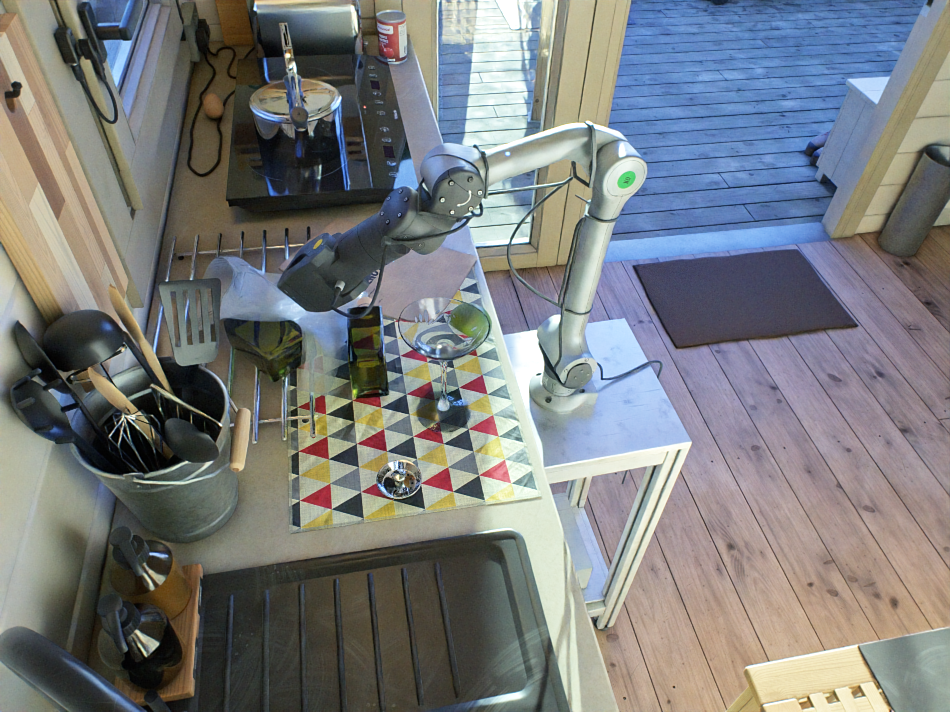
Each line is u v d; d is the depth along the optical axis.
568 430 1.201
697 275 2.708
